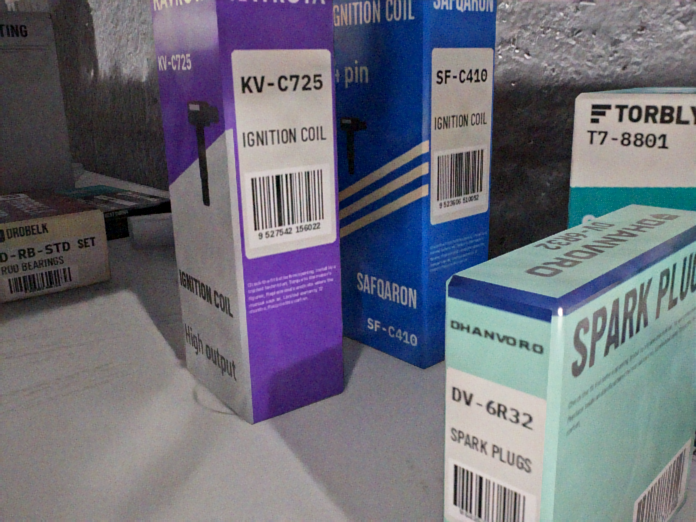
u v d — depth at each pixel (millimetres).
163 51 257
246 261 239
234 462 233
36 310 389
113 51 967
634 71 414
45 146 700
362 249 313
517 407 129
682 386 180
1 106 666
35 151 694
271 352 253
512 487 134
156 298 404
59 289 418
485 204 304
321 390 271
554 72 454
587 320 127
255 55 224
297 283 254
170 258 490
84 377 302
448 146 280
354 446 241
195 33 231
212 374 277
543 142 471
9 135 676
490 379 132
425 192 277
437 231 286
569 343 123
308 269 255
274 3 224
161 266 471
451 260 296
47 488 222
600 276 132
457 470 143
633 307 143
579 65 440
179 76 249
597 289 128
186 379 297
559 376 123
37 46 677
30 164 694
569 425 129
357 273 319
